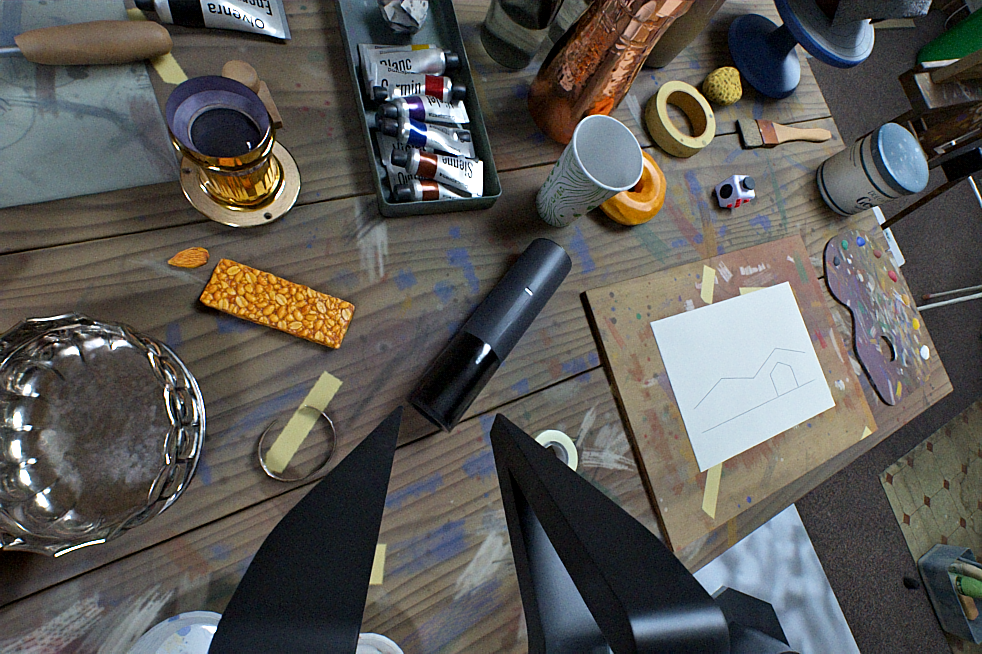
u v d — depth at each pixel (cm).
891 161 60.4
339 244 41.4
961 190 235.3
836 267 65.1
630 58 41.7
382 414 39.5
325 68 44.6
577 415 46.1
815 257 64.7
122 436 31.9
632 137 42.1
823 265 64.8
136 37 35.9
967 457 188.5
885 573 158.7
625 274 52.1
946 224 222.9
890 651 151.9
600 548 8.6
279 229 39.8
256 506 34.9
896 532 164.9
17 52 33.2
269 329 37.8
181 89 30.5
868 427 59.6
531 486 11.1
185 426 31.1
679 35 55.2
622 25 39.0
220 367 36.0
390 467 10.0
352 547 7.5
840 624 66.4
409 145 44.5
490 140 49.6
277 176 38.1
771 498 52.6
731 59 67.8
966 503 181.9
